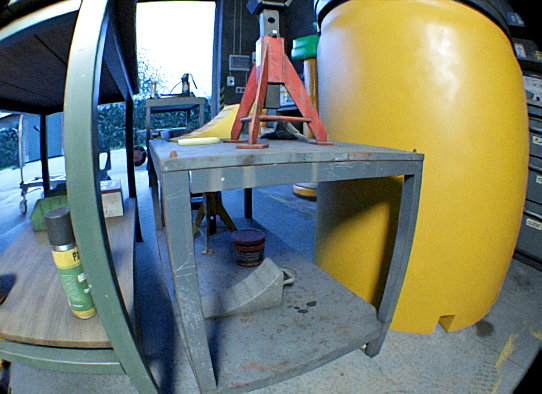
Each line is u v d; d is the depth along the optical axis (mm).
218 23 3624
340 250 811
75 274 364
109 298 292
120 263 611
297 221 1672
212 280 770
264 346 505
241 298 635
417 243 594
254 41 3746
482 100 422
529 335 346
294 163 338
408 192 470
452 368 431
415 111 536
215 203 1001
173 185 285
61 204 799
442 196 535
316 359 460
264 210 1898
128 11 303
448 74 452
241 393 409
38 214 751
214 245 1014
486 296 541
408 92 535
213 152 330
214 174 300
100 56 243
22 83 443
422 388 410
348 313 599
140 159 4468
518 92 384
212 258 909
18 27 145
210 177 299
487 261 508
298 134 735
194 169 290
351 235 759
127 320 320
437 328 618
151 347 619
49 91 665
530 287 584
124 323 307
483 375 340
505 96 392
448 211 532
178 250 303
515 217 481
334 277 847
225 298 654
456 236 530
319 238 963
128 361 320
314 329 553
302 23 3418
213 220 1018
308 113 487
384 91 585
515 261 845
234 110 731
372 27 551
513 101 390
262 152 321
